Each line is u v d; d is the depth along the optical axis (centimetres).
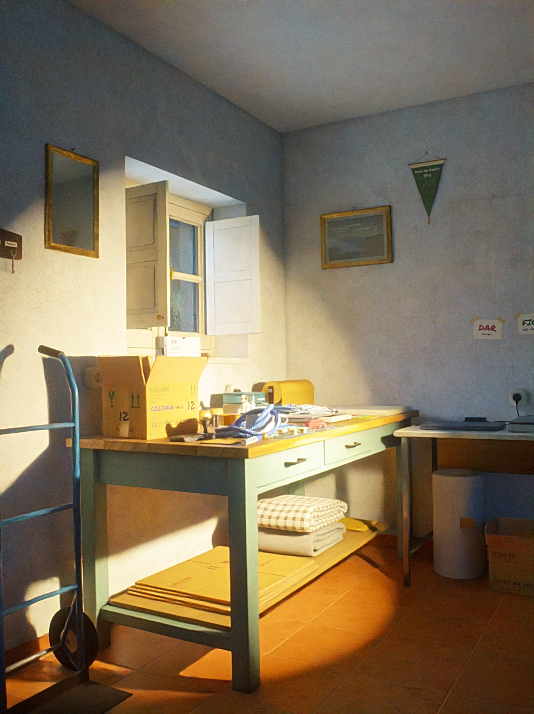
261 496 373.7
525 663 220.0
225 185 349.1
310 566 272.8
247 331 352.5
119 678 216.1
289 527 295.2
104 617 237.0
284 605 283.5
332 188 389.8
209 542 327.5
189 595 236.7
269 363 385.8
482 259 346.0
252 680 205.6
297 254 401.1
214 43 289.9
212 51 297.4
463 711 190.2
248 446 204.9
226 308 359.1
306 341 397.6
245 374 362.0
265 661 228.2
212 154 338.9
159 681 213.9
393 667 221.1
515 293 337.5
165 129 304.9
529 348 333.9
